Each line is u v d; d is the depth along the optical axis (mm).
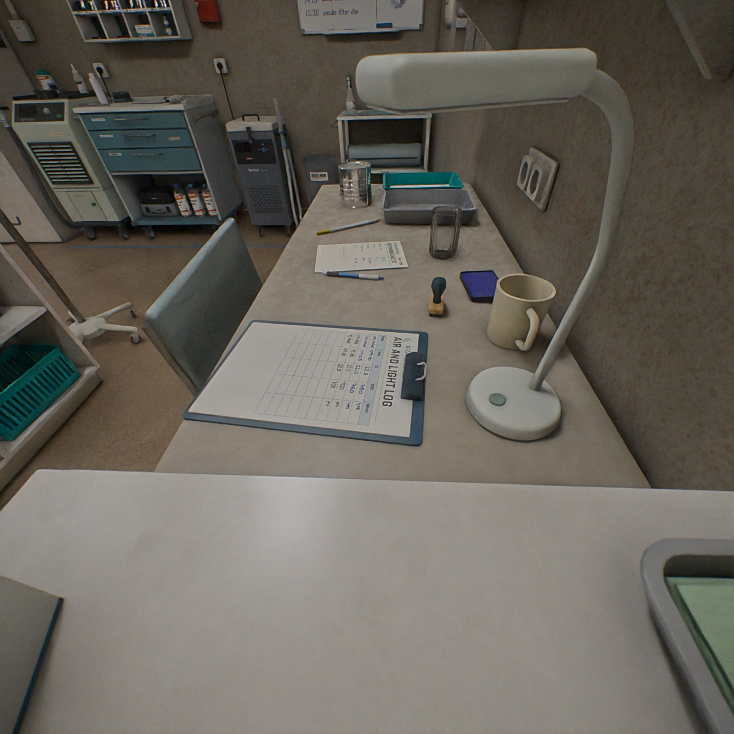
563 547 183
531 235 700
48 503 210
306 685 145
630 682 143
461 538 188
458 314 598
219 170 2656
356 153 2465
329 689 144
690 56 328
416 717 137
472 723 136
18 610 147
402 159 2473
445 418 426
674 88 346
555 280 594
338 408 438
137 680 148
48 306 1266
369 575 176
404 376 469
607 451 385
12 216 2698
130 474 223
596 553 181
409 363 483
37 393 1252
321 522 197
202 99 2397
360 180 993
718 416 295
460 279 692
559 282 580
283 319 601
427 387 467
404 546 186
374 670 148
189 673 149
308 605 167
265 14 2252
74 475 224
